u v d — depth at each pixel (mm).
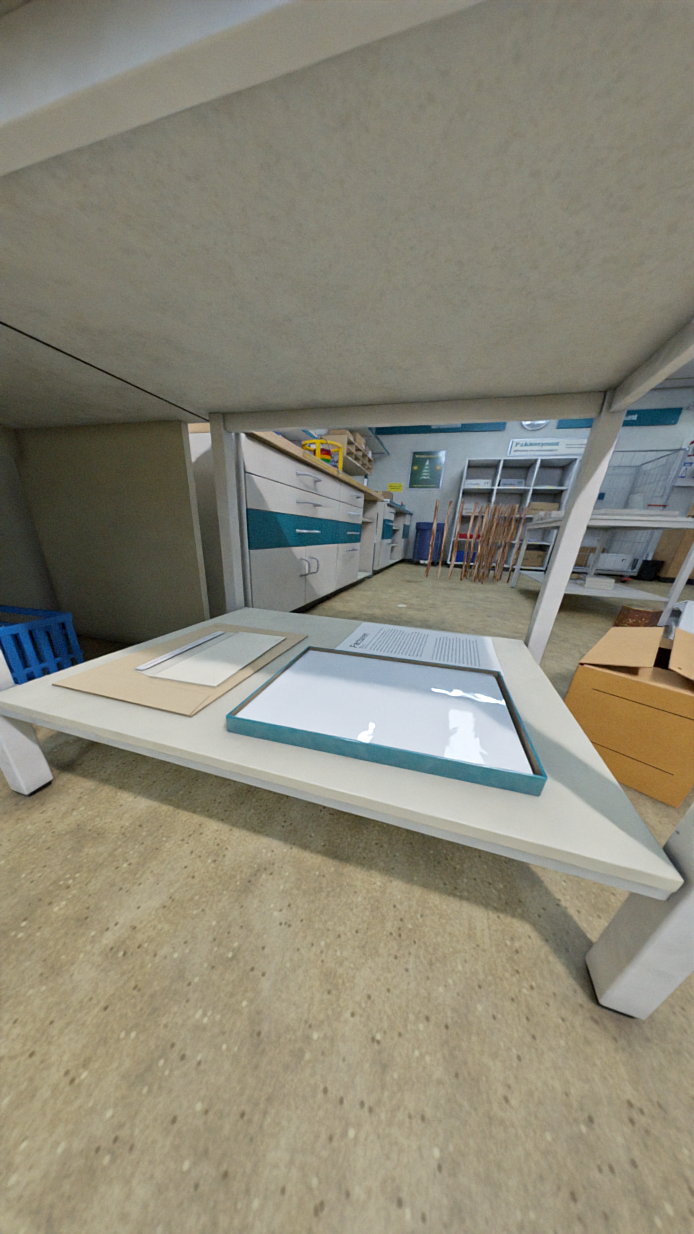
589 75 165
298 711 361
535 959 312
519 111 181
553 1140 218
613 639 675
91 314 376
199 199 237
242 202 238
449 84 171
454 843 426
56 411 723
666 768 496
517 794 279
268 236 265
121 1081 233
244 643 590
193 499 820
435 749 308
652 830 459
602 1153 214
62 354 471
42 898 343
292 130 194
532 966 306
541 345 396
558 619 1669
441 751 305
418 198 230
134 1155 206
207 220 254
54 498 936
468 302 329
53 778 502
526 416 546
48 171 223
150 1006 270
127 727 345
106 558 963
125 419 758
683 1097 237
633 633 704
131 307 361
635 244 257
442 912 347
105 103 160
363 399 582
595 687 542
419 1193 198
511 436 3805
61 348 454
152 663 489
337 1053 250
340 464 1540
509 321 355
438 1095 233
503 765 290
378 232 257
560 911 353
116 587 995
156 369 504
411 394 552
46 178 228
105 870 373
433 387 522
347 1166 206
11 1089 228
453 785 285
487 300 325
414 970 300
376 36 134
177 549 877
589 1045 260
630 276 288
